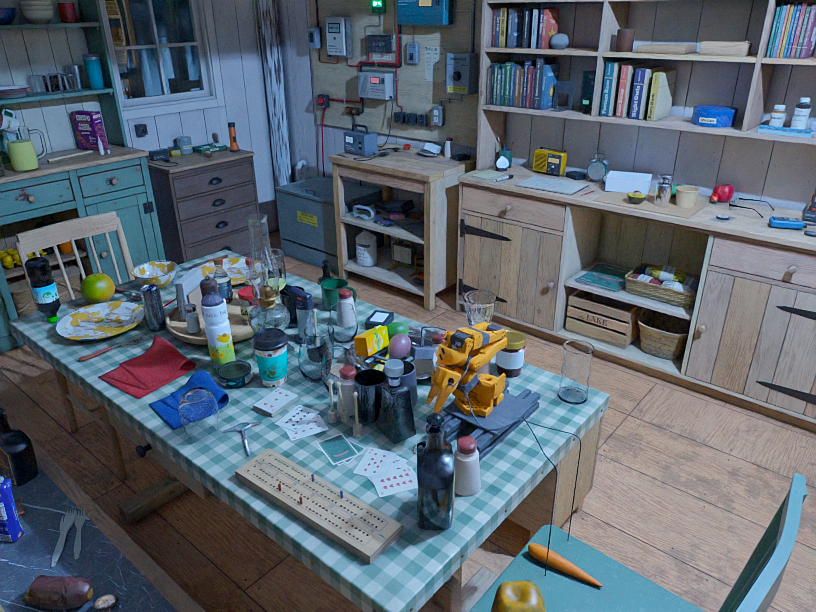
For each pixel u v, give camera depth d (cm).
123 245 256.7
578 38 303.2
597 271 317.1
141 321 191.4
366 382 145.0
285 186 430.3
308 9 412.9
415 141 390.9
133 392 155.8
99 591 138.5
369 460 131.5
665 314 312.4
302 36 424.8
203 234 400.3
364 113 408.5
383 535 110.5
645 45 271.2
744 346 260.9
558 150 322.2
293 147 469.8
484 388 136.8
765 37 233.3
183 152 406.2
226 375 157.2
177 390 155.4
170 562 201.4
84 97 360.1
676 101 283.7
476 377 136.8
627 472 236.9
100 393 156.7
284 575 196.3
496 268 332.3
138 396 154.2
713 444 251.1
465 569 197.4
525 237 313.8
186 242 392.5
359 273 393.3
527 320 330.4
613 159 311.9
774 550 102.5
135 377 161.5
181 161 388.1
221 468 130.1
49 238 236.3
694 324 271.8
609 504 222.0
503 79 313.1
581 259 319.6
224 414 147.3
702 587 190.2
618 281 305.5
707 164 284.1
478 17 332.0
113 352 174.4
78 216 337.9
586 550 146.4
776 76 255.6
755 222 252.6
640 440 254.0
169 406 149.7
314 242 420.4
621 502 222.8
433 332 179.1
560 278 308.4
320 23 407.3
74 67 342.7
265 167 471.7
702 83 274.3
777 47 234.7
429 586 104.9
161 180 378.9
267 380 156.4
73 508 161.6
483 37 308.8
